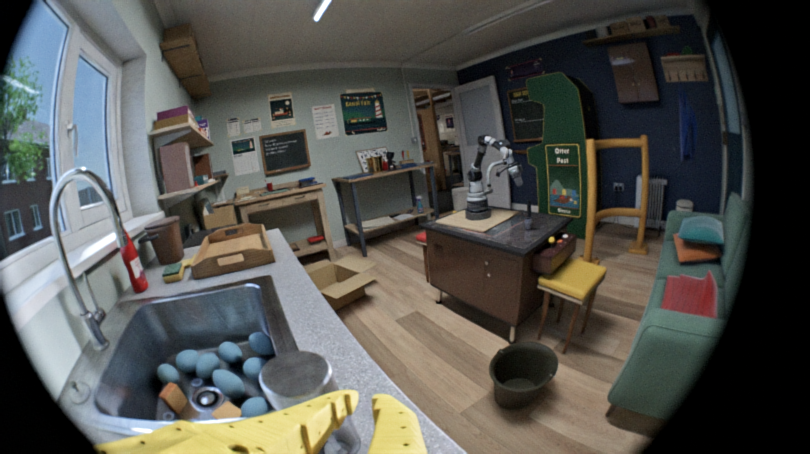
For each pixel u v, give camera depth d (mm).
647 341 377
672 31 944
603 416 452
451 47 3230
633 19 1323
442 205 4890
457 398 963
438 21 2371
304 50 2727
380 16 2173
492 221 1578
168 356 486
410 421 56
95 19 471
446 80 4210
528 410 732
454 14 2202
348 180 2926
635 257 1488
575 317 948
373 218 3628
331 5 1838
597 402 554
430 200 5462
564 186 2388
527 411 729
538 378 858
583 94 2079
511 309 1216
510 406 773
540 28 2403
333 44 2715
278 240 1008
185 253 935
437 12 2156
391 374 1237
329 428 64
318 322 446
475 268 1449
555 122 2346
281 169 3170
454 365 1211
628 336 814
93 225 612
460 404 918
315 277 2361
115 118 911
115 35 665
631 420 305
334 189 3489
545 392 793
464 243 1508
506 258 1228
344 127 3504
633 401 324
